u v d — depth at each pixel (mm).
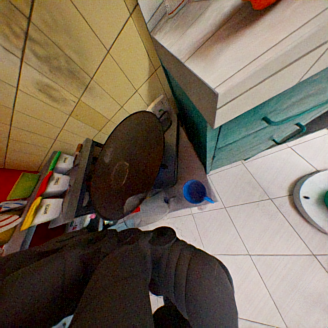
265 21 78
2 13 216
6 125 422
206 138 199
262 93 95
